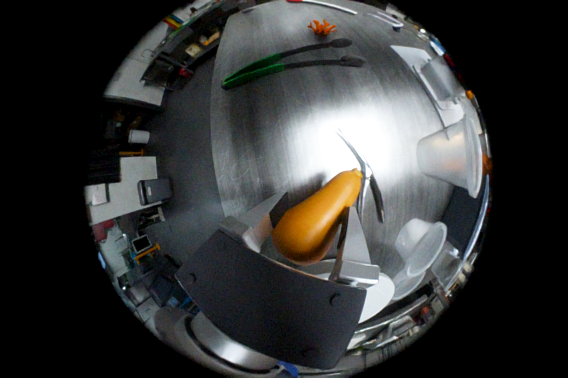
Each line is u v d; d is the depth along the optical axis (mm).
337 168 192
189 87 1209
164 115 1379
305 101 188
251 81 200
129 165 762
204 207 1310
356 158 185
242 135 214
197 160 1259
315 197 121
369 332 178
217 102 218
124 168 663
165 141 1395
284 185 211
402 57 110
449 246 128
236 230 79
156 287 826
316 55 169
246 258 56
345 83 170
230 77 187
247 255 57
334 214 106
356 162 185
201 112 1190
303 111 191
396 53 115
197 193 1311
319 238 102
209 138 1196
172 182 1419
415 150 157
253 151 214
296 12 141
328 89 178
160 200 1213
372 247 193
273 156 208
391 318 163
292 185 208
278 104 197
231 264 52
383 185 180
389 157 172
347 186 109
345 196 108
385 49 125
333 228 107
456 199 108
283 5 133
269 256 233
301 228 106
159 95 1119
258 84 198
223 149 225
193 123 1229
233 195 231
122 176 624
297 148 200
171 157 1377
